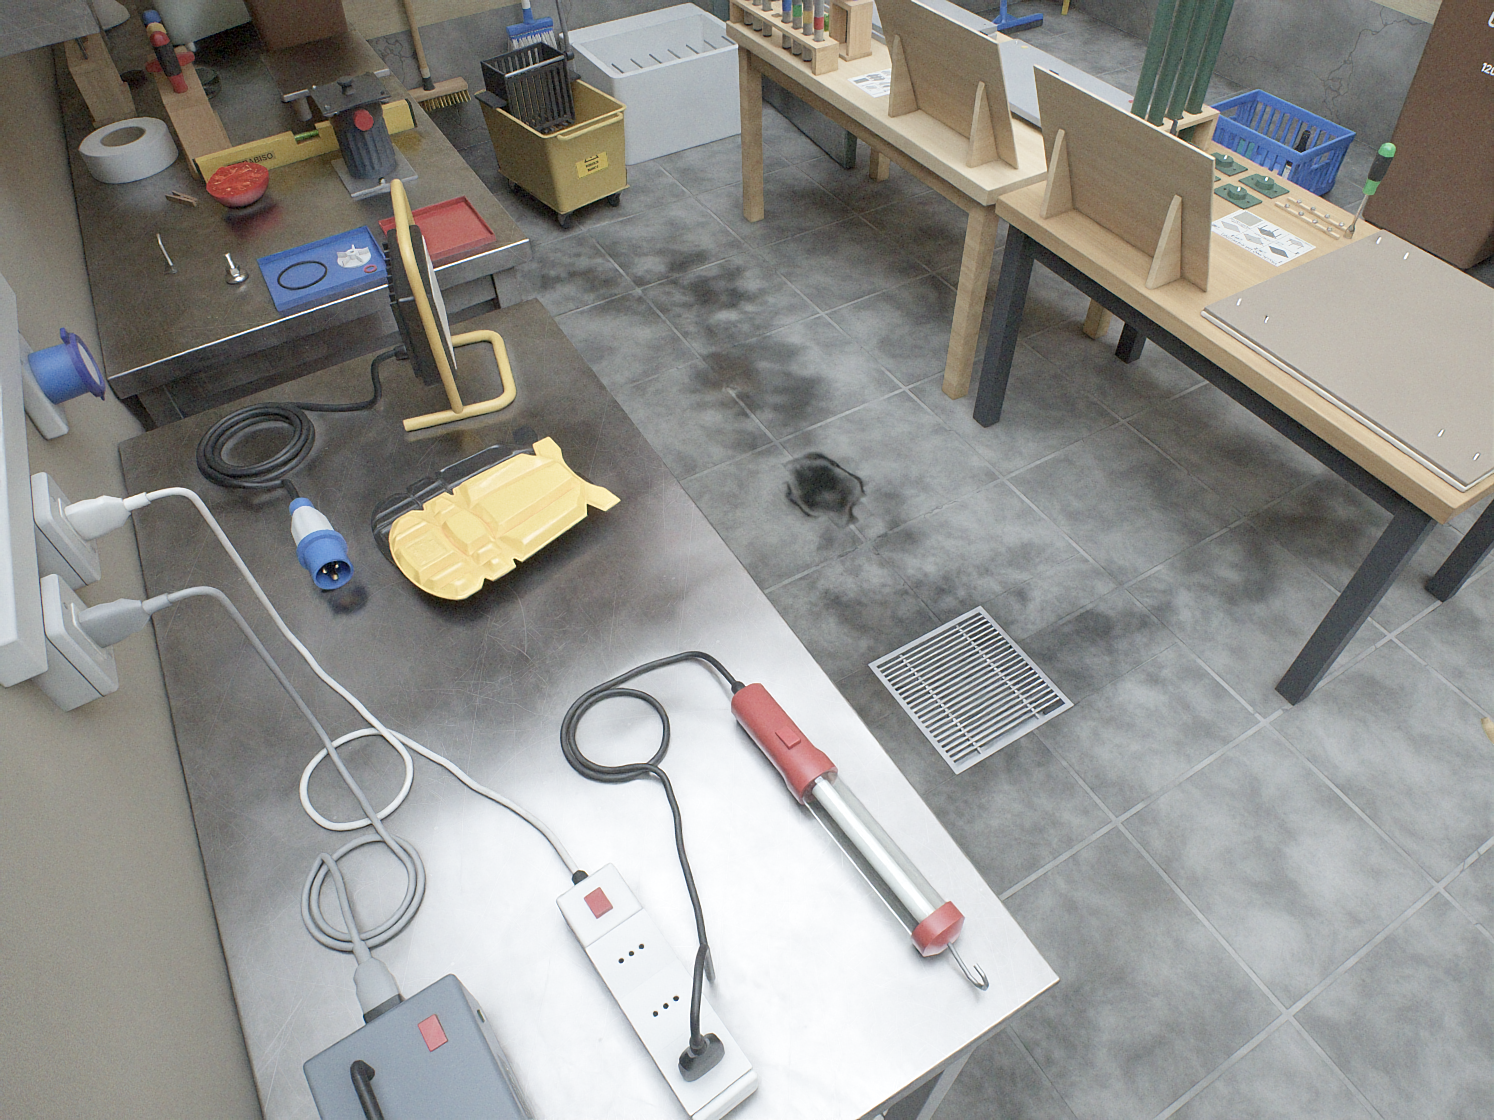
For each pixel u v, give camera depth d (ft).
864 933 2.625
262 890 2.736
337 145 5.731
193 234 5.154
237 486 3.727
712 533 3.607
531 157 9.874
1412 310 5.645
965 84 6.754
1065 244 6.317
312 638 3.329
